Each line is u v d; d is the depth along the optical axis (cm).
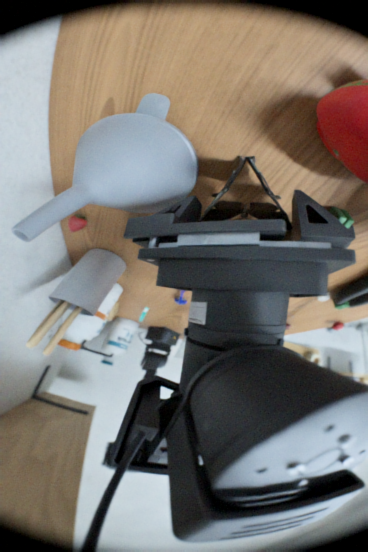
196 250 8.7
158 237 10.4
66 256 31.3
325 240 9.3
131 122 8.5
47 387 50.9
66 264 33.0
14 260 17.9
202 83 6.1
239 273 8.2
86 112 8.6
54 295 20.9
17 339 25.0
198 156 11.7
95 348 71.5
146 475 42.9
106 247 26.3
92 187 9.2
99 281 24.3
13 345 24.1
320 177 10.6
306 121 7.1
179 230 9.2
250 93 6.3
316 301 27.2
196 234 9.1
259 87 5.7
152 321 62.2
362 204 11.2
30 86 5.0
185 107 8.0
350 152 5.9
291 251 7.1
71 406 42.3
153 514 28.1
